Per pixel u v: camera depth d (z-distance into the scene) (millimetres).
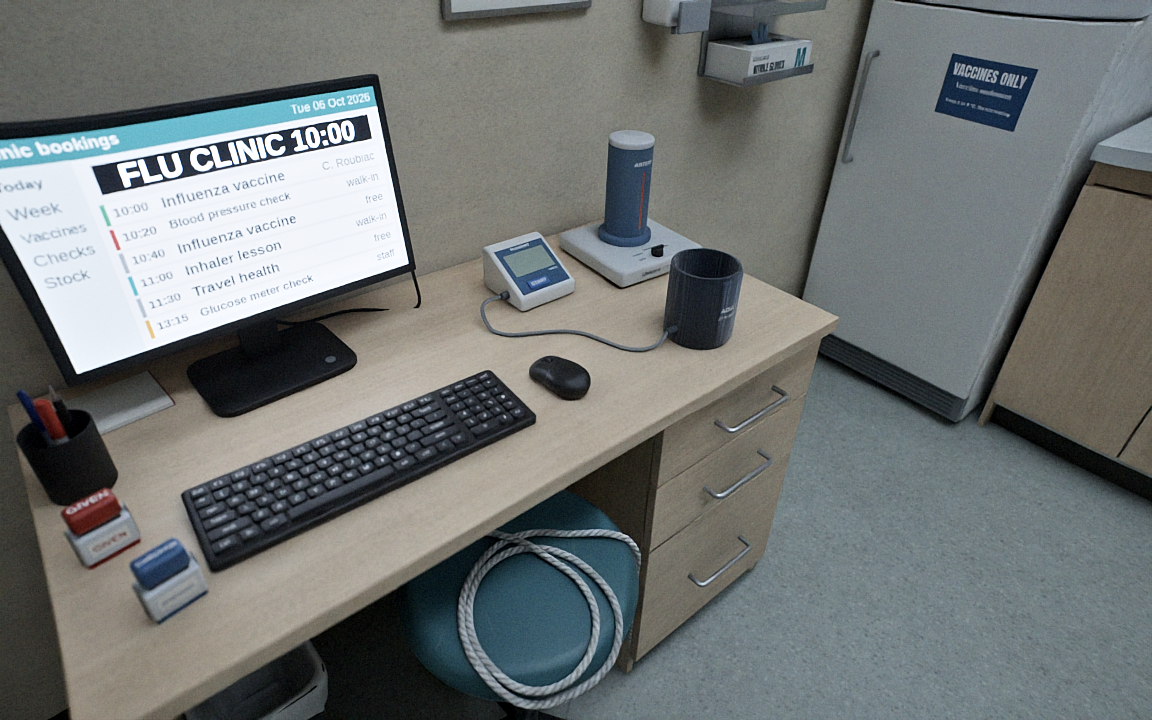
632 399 1041
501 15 1208
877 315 2191
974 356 1992
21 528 1082
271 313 1008
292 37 1019
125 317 879
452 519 835
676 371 1105
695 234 1890
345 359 1086
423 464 893
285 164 957
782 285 2348
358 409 1003
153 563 681
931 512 1867
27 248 792
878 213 2073
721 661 1489
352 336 1163
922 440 2114
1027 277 1909
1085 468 2023
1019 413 2069
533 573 1001
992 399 2120
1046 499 1919
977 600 1636
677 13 1376
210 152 888
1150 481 1912
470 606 945
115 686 655
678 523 1251
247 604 731
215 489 834
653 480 1137
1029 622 1590
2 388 980
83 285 838
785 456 1453
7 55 838
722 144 1792
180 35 928
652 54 1495
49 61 859
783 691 1437
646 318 1240
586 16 1340
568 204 1528
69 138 787
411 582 990
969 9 1726
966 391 2048
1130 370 1792
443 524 828
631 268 1317
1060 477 1994
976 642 1543
